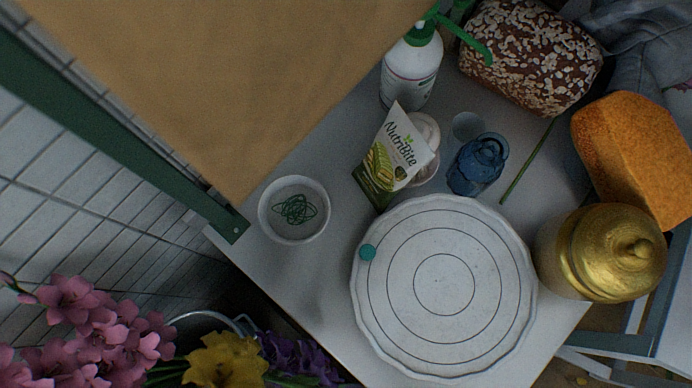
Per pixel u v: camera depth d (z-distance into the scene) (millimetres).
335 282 629
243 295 1049
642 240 458
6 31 214
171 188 445
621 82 570
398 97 619
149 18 145
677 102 687
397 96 617
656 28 573
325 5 222
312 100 288
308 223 646
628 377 1185
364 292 590
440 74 703
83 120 292
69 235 478
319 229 631
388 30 309
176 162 552
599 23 601
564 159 667
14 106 321
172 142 198
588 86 601
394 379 598
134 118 436
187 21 158
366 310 584
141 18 142
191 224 605
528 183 659
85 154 415
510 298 585
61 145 384
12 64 227
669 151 561
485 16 609
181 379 770
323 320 617
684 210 552
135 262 646
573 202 651
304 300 624
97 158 432
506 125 681
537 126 680
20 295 427
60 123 279
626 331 1295
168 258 731
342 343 609
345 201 656
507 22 596
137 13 140
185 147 209
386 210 652
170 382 736
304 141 679
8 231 401
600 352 867
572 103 622
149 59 156
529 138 676
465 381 562
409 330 577
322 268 634
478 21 612
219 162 245
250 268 635
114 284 640
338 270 633
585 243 494
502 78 642
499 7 608
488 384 594
